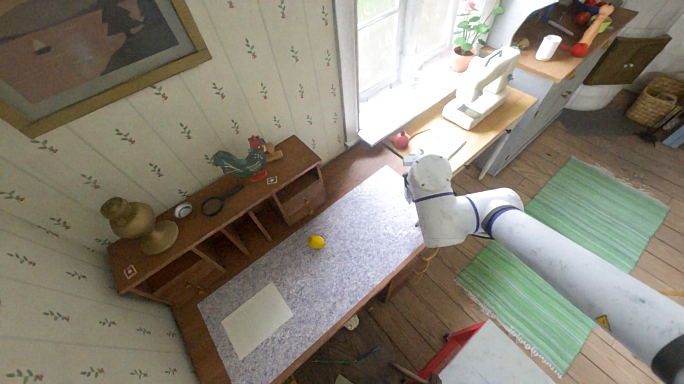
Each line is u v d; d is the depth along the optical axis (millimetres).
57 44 475
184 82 661
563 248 437
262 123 895
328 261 976
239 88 765
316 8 764
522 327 1424
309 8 751
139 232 665
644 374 1260
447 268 1651
